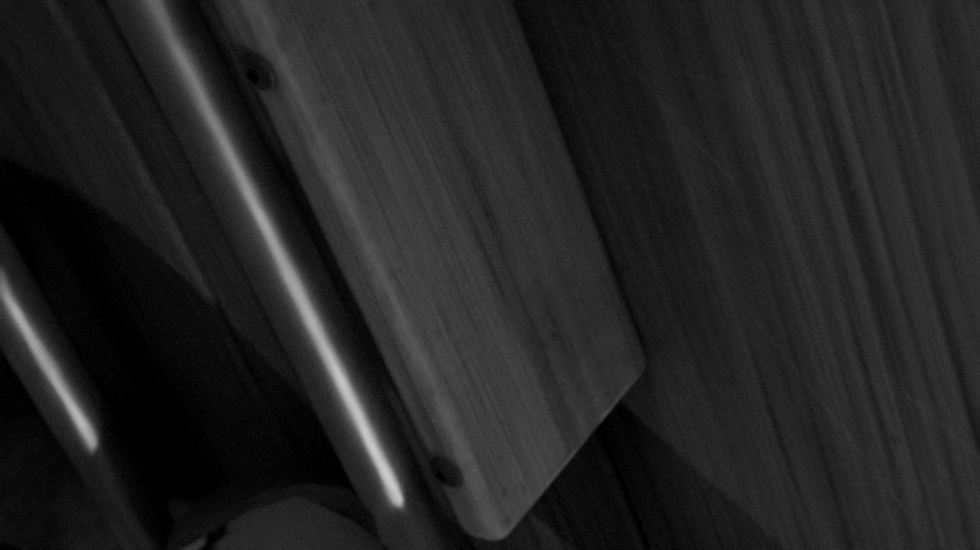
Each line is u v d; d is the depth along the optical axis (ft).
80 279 1.724
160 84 1.162
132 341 1.742
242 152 1.190
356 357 1.287
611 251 1.237
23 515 1.720
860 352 1.154
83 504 1.737
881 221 1.074
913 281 1.089
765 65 1.051
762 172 1.106
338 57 1.021
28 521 1.719
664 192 1.168
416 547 1.365
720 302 1.203
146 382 1.779
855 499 1.249
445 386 1.117
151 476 1.809
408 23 1.060
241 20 0.985
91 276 1.707
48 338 1.552
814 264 1.129
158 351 1.723
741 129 1.093
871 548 1.272
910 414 1.163
